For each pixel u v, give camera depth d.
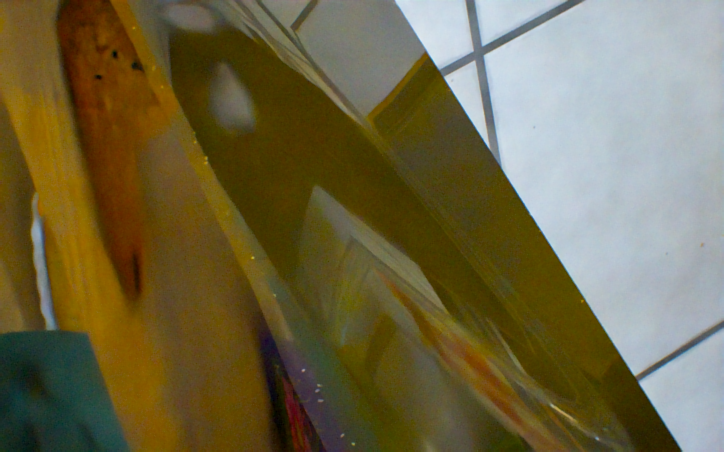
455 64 1.499
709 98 1.680
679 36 1.627
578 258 1.672
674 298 1.767
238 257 0.119
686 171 1.703
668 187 1.699
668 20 1.611
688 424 1.858
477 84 1.521
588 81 1.589
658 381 1.805
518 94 1.550
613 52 1.591
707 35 1.645
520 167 1.586
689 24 1.628
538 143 1.586
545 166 1.602
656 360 1.790
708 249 1.765
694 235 1.746
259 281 0.117
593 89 1.596
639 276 1.727
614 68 1.599
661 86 1.640
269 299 0.115
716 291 1.797
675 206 1.715
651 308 1.755
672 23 1.616
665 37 1.618
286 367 0.111
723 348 1.839
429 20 1.466
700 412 1.860
